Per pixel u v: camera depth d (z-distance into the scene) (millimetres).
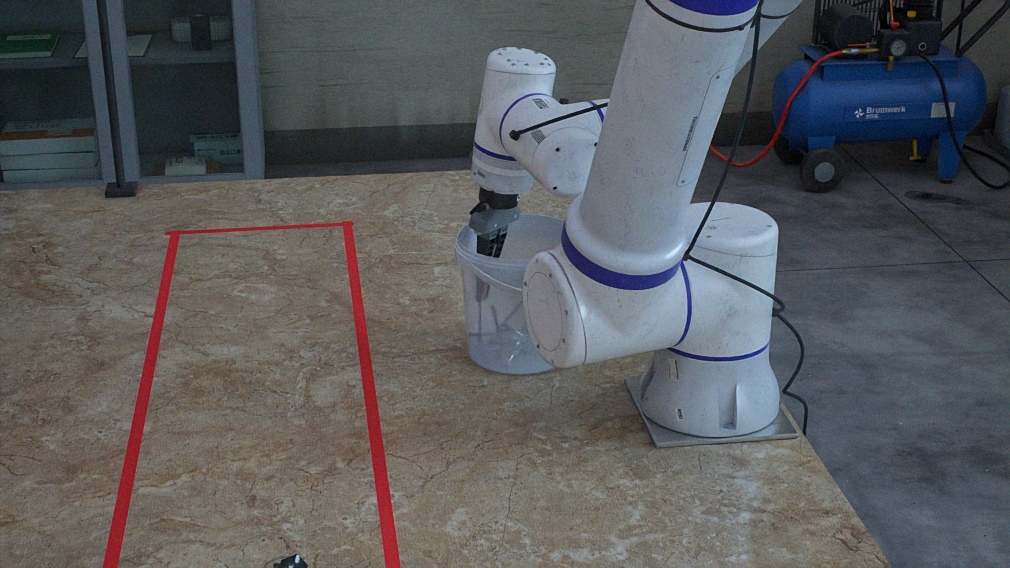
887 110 4963
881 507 3219
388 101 5247
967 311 4154
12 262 2639
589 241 1853
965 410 3623
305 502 1911
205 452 2028
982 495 3265
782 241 4631
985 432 3523
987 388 3729
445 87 5254
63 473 1976
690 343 2019
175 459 2010
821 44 5051
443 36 5178
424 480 1961
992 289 4294
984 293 4268
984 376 3789
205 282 2559
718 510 1895
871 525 3154
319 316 2432
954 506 3224
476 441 2056
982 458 3412
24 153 4836
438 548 1815
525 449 2036
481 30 5188
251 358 2291
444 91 5259
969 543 3092
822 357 3888
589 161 2012
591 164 1837
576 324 1895
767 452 2030
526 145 2024
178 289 2532
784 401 3664
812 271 4413
